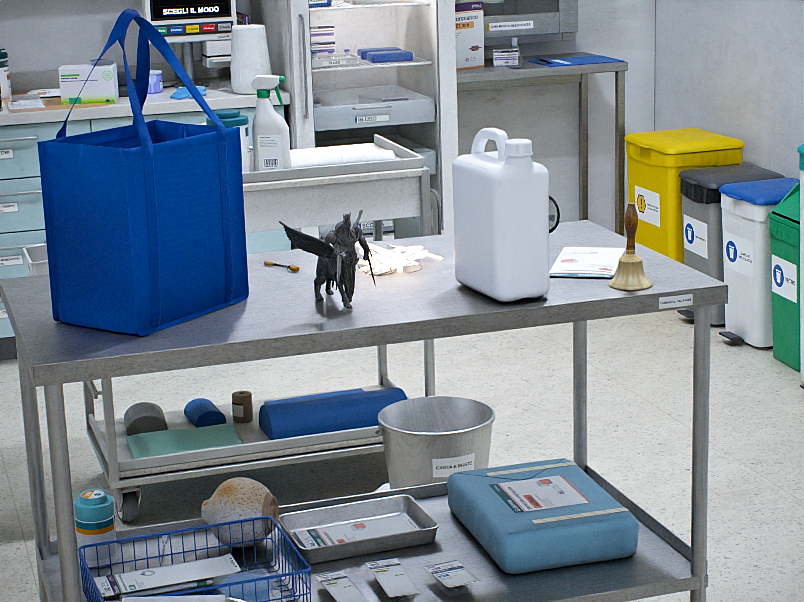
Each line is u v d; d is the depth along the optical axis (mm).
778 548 4162
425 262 3393
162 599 2185
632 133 6529
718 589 3941
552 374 5619
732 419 5118
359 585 3311
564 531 3337
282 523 3531
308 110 5967
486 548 3421
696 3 6684
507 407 5296
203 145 2990
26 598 4011
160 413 4683
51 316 3070
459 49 6476
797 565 4059
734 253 5853
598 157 7112
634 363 5712
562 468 3665
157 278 2925
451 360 5813
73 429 5217
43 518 3461
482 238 3061
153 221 2899
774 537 4229
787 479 4616
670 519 4364
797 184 5623
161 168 2903
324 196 4348
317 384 5591
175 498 4618
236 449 4438
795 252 5463
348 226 3012
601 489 3534
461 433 4018
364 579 3338
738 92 6437
